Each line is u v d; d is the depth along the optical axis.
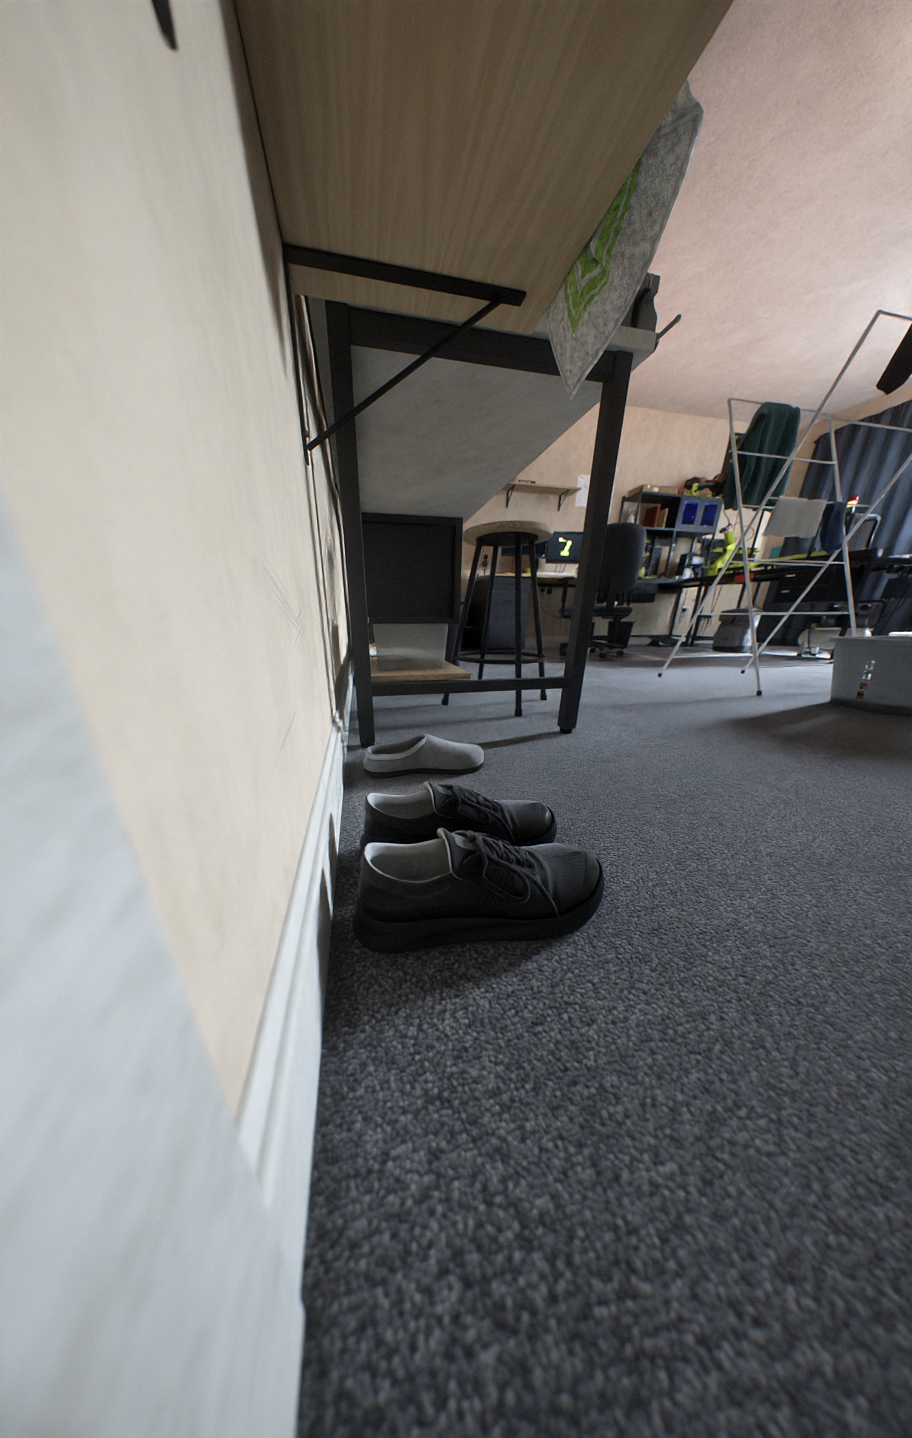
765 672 2.171
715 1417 0.145
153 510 0.119
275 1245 0.136
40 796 0.052
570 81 0.331
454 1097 0.242
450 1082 0.250
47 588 0.076
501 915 0.355
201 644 0.148
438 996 0.307
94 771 0.063
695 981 0.320
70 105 0.094
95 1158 0.057
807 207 1.856
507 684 0.919
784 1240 0.187
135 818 0.099
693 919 0.386
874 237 2.002
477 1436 0.142
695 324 2.594
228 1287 0.097
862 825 0.562
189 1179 0.083
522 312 0.581
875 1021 0.288
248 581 0.220
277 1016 0.197
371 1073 0.255
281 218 0.444
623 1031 0.281
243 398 0.238
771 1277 0.176
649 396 3.433
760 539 4.415
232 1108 0.146
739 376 3.150
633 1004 0.301
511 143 0.374
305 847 0.325
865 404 3.522
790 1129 0.227
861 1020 0.289
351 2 0.289
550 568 3.998
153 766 0.109
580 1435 0.142
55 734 0.056
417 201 0.426
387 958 0.342
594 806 0.619
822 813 0.597
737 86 1.435
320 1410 0.147
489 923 0.352
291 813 0.292
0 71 0.074
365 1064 0.260
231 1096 0.146
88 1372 0.054
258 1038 0.176
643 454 3.781
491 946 0.354
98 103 0.106
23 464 0.073
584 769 0.771
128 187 0.118
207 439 0.171
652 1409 0.147
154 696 0.112
